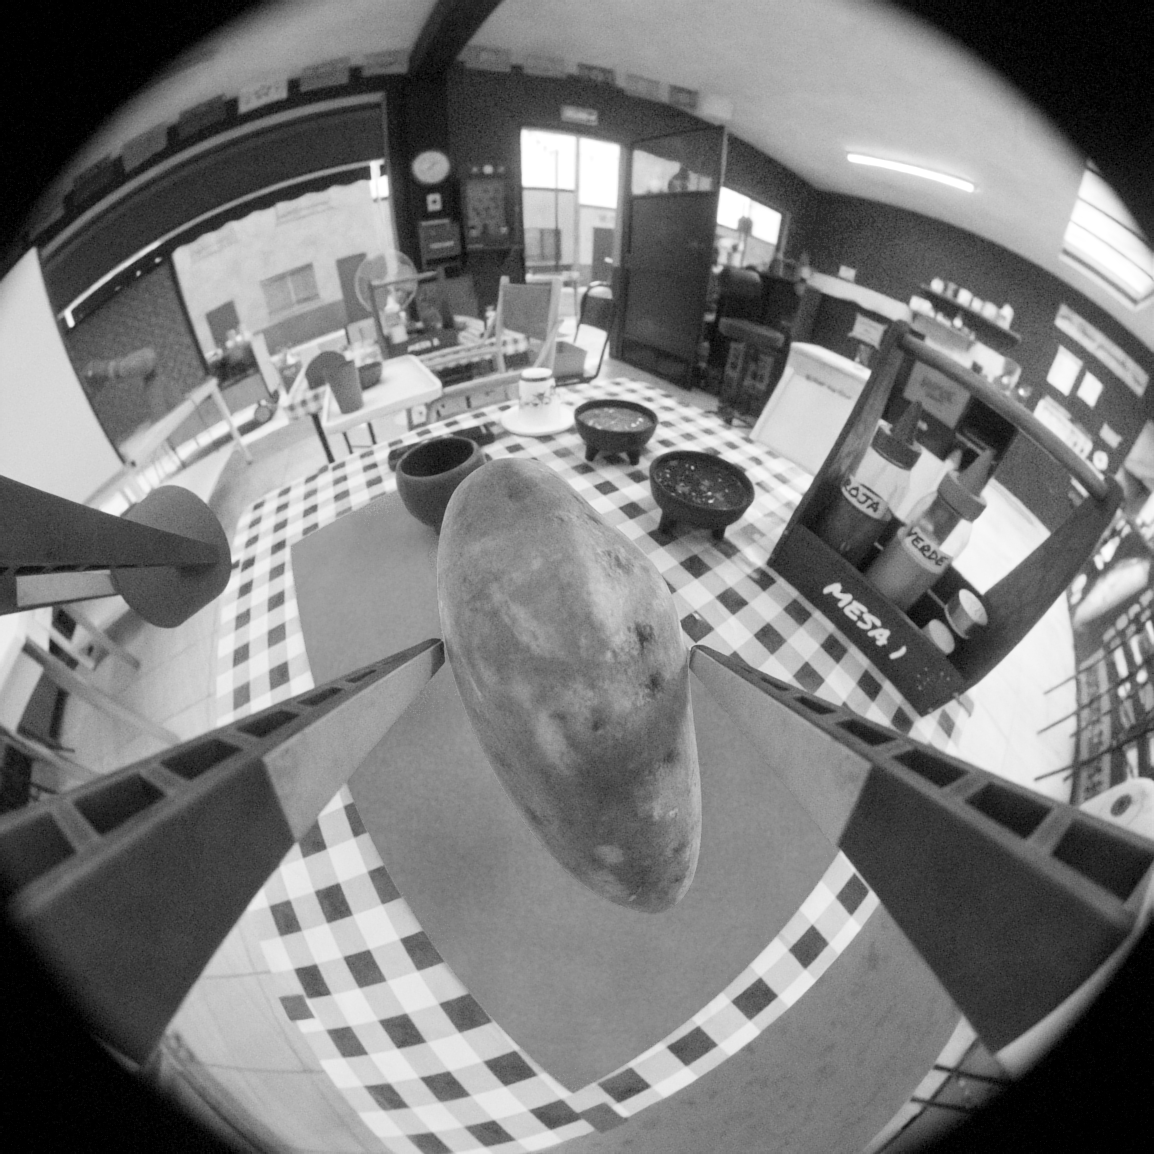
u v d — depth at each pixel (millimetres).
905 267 2000
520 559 91
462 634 93
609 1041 95
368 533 355
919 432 1266
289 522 379
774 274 1713
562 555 92
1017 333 1263
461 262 1810
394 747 215
